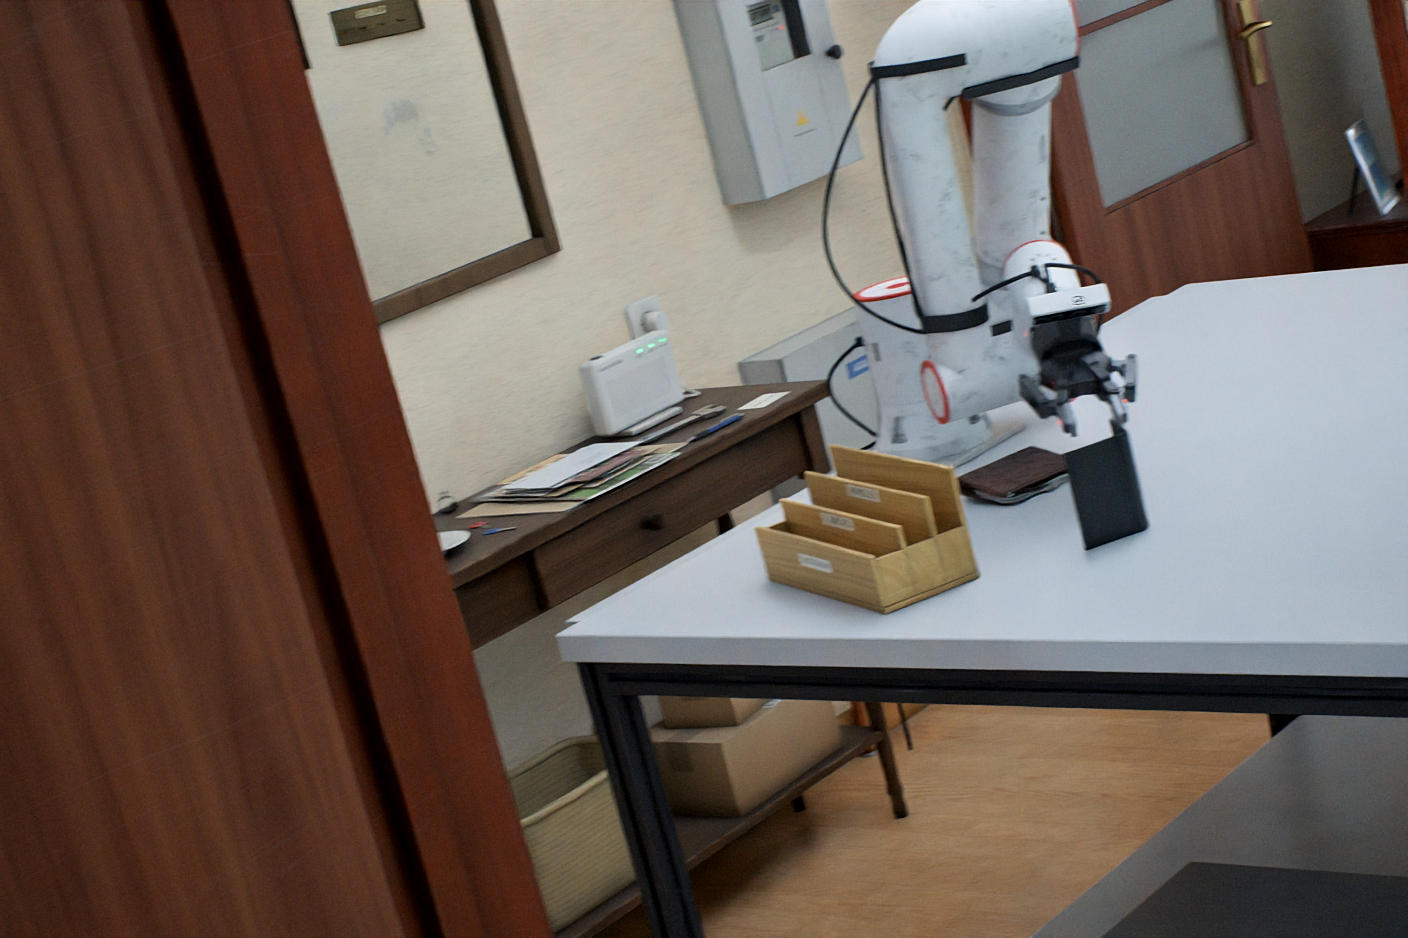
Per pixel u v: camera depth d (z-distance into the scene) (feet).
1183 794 15.159
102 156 4.273
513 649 15.023
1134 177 18.923
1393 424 10.074
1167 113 19.225
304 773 4.528
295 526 4.709
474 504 14.497
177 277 4.374
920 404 11.172
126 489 4.278
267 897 4.456
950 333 10.489
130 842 4.253
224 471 4.429
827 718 15.541
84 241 4.239
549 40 15.391
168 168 4.371
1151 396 11.409
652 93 16.001
